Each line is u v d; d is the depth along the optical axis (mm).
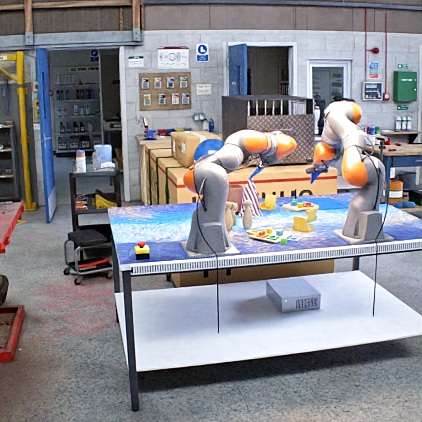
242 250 3222
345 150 3387
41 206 8242
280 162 4782
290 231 3573
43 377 3582
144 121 8170
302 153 4805
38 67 6910
